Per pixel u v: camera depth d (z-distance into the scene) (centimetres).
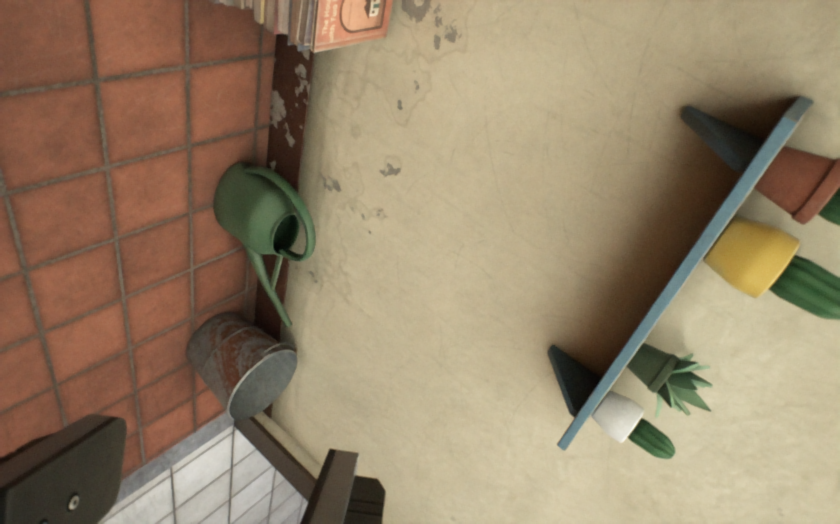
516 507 150.4
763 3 77.3
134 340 159.3
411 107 121.7
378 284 151.1
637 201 98.6
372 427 179.9
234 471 256.6
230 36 128.8
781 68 78.7
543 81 101.0
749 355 96.6
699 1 81.8
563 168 104.9
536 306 121.0
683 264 83.0
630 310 107.4
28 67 100.2
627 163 97.2
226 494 263.6
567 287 114.3
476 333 135.2
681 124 89.5
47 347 137.2
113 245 135.7
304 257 147.5
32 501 9.7
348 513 10.6
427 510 178.2
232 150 148.4
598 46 92.8
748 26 79.3
